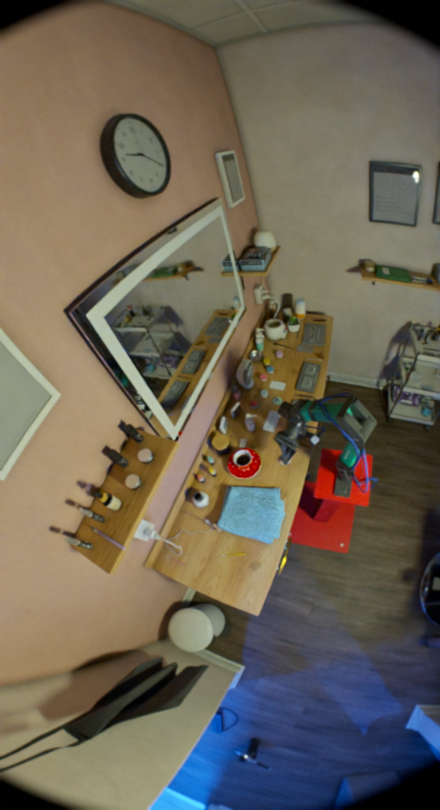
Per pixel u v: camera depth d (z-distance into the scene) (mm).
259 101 777
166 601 1207
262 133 933
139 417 799
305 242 1410
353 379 2162
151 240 675
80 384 577
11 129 238
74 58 224
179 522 1089
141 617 990
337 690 868
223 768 632
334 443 1915
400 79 397
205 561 956
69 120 320
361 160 853
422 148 634
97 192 467
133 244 620
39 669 463
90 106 337
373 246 1221
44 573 520
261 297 1572
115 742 321
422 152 651
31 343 444
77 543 530
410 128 584
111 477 697
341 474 935
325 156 921
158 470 673
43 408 476
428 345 1334
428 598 1016
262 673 1070
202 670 790
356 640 1044
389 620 1047
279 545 922
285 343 1593
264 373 1486
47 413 487
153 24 280
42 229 391
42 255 412
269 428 1256
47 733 232
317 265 1506
